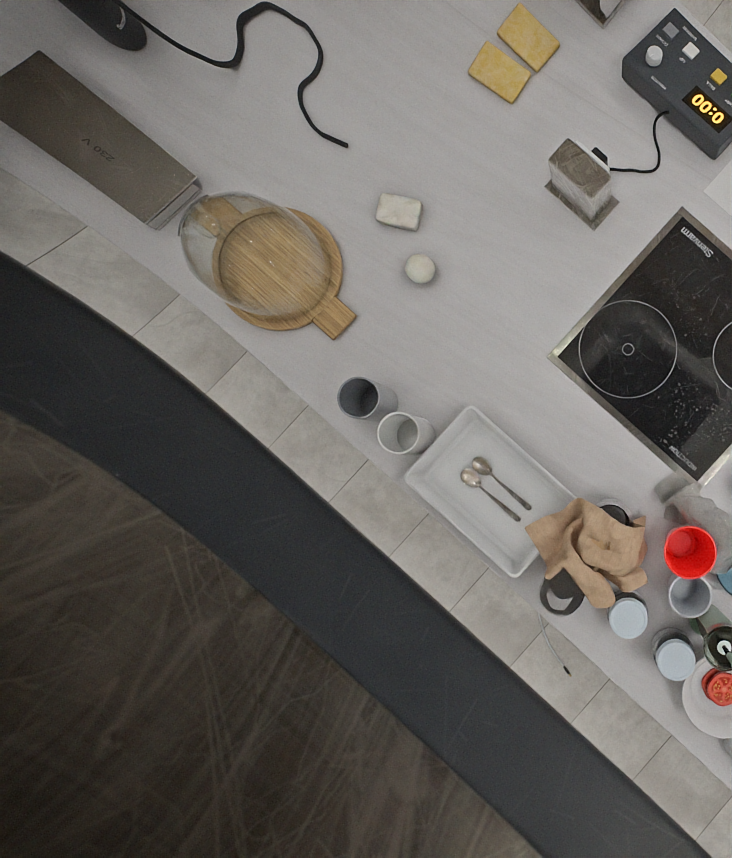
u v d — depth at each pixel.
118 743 0.170
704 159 1.155
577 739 0.191
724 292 1.145
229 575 0.185
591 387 1.141
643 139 1.157
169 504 0.184
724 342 1.142
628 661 1.127
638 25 1.163
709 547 1.031
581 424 1.141
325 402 1.143
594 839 0.184
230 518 0.186
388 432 1.091
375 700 0.184
